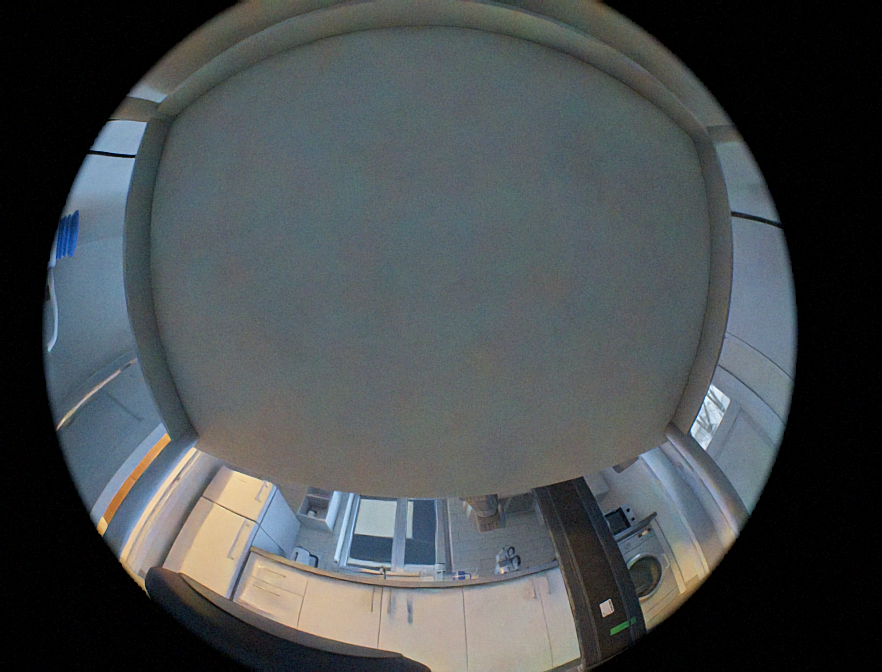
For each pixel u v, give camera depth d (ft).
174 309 0.648
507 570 3.037
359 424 0.768
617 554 0.909
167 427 0.659
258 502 3.731
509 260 0.605
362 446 0.800
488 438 0.784
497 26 0.280
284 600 1.800
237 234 0.576
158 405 0.627
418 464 0.825
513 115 0.466
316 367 0.706
